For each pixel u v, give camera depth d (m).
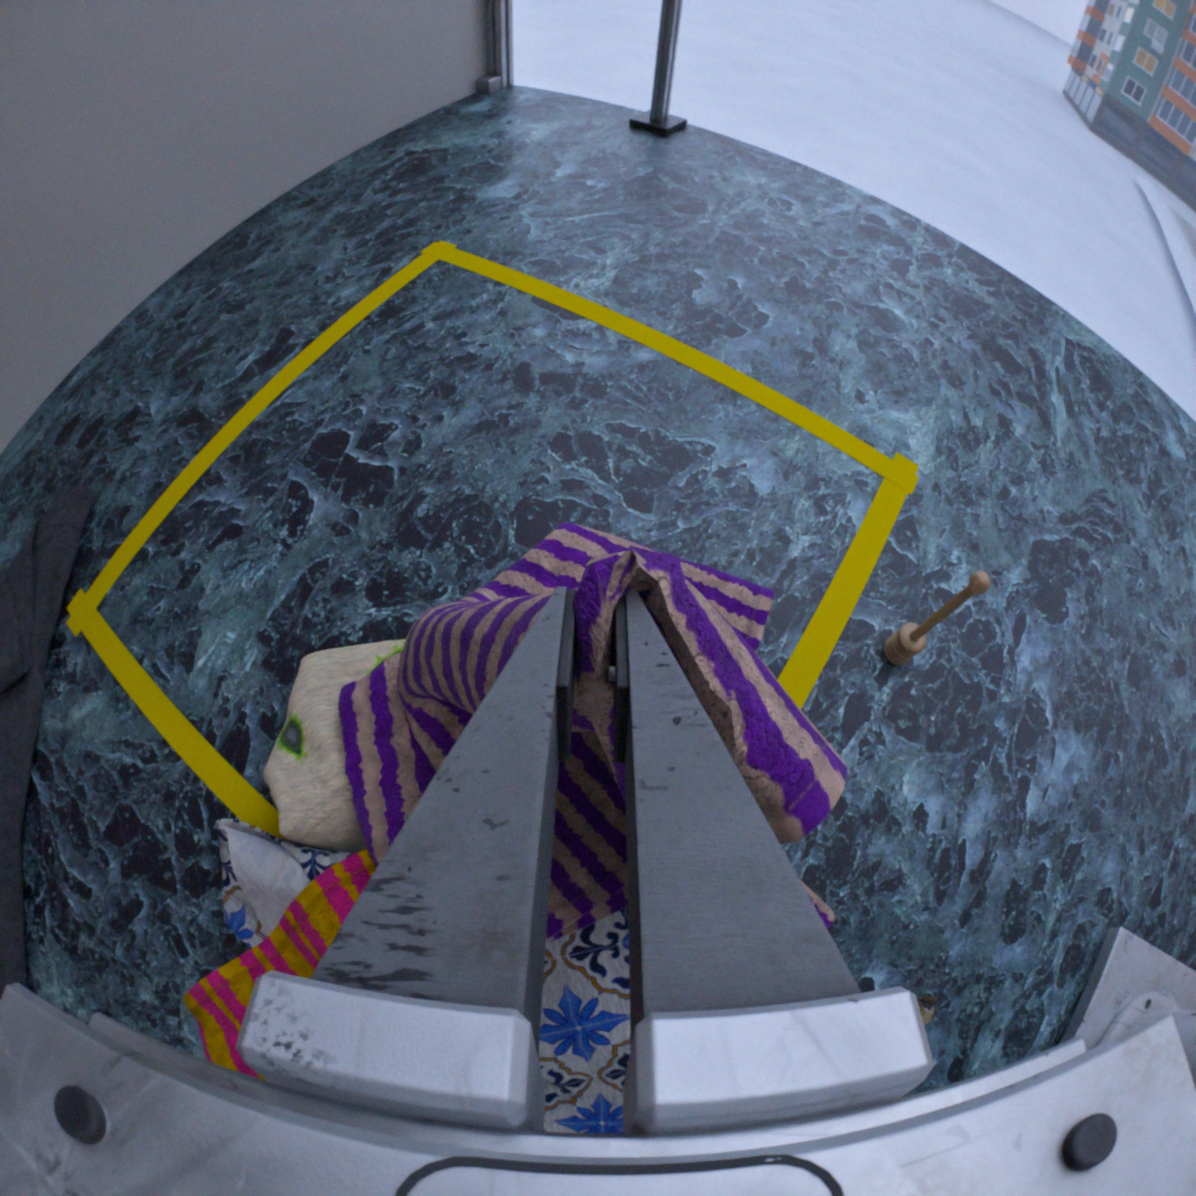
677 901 0.067
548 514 0.423
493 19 0.635
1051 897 0.326
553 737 0.100
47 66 0.196
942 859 0.339
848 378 0.496
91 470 0.428
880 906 0.328
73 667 0.356
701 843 0.075
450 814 0.078
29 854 0.293
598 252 0.548
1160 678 0.397
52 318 0.420
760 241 0.575
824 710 0.377
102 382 0.474
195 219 0.520
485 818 0.078
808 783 0.134
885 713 0.378
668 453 0.449
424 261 0.536
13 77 0.166
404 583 0.398
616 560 0.129
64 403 0.463
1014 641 0.403
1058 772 0.363
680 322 0.509
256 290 0.522
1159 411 0.547
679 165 0.642
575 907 0.268
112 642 0.367
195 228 0.529
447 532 0.414
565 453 0.445
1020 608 0.415
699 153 0.662
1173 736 0.375
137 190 0.421
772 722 0.136
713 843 0.075
